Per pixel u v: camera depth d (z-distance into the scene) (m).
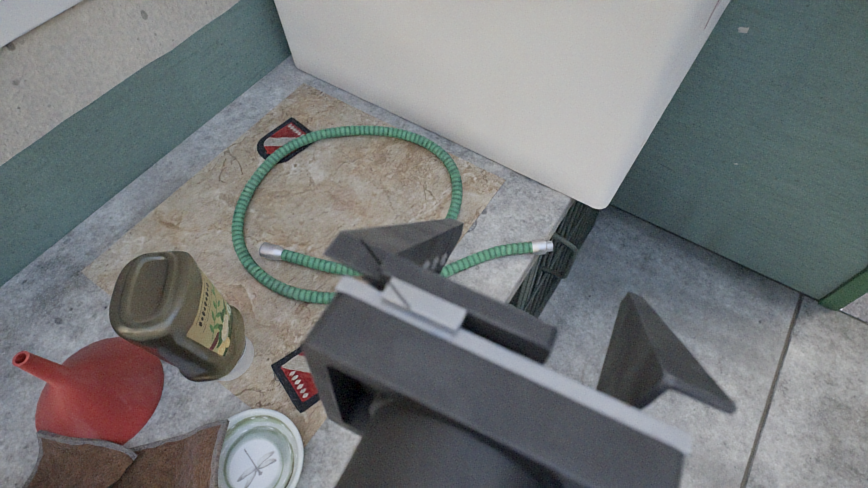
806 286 1.424
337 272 0.560
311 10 0.640
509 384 0.126
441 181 0.639
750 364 1.340
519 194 0.627
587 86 0.482
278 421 0.467
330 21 0.635
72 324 0.546
